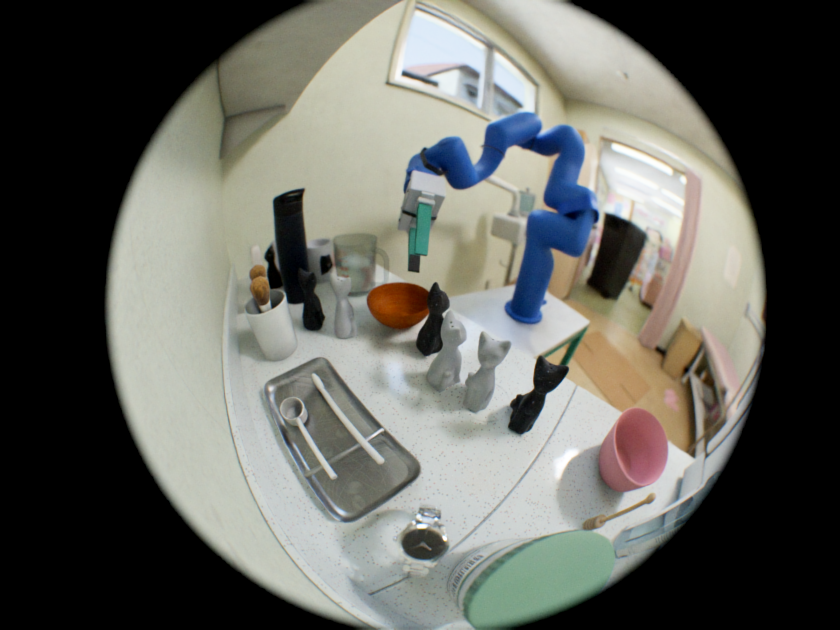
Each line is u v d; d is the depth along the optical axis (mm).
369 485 175
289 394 254
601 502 132
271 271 464
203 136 105
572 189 436
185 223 124
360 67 403
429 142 803
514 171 1337
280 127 386
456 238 1232
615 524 90
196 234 172
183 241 122
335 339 370
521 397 258
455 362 290
